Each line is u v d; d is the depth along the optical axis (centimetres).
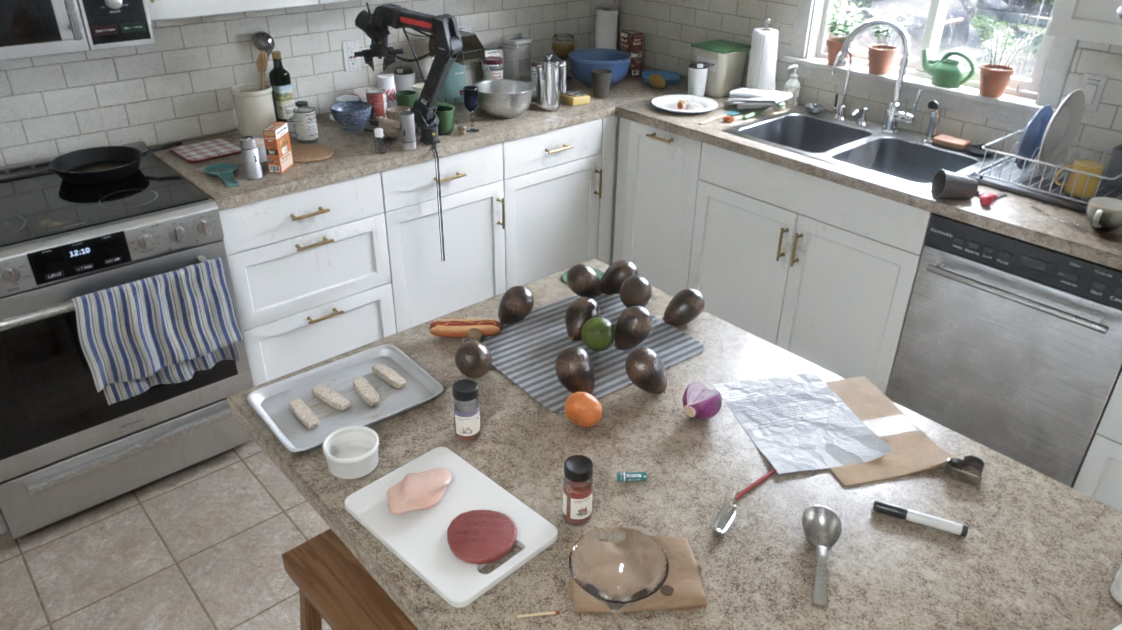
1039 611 110.6
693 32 371.5
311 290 274.4
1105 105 258.8
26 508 234.0
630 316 163.3
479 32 352.8
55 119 259.6
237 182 249.1
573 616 108.9
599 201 352.4
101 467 241.1
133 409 244.2
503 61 357.6
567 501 122.3
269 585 229.2
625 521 124.6
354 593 149.0
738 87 353.2
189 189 245.1
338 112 291.3
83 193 241.1
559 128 319.4
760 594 112.5
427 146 285.5
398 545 118.1
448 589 111.1
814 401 152.4
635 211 348.5
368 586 150.5
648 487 131.5
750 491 131.0
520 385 155.8
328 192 263.9
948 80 291.6
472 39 351.8
